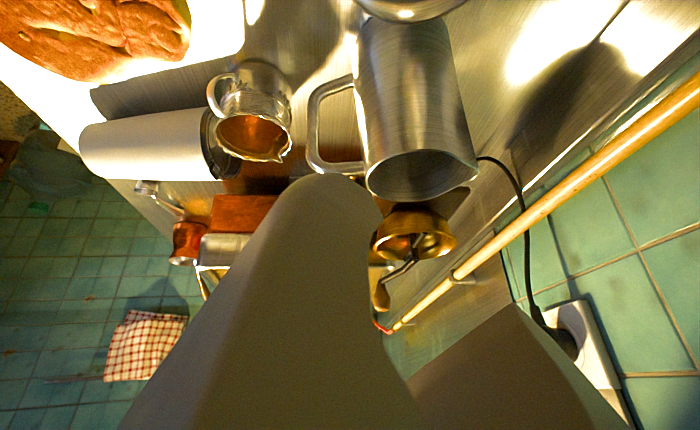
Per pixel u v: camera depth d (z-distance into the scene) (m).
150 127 0.413
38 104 0.450
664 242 0.324
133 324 1.511
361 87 0.327
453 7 0.283
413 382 0.128
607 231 0.379
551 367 0.078
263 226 0.057
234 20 0.349
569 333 0.413
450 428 0.091
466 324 0.699
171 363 0.063
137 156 0.418
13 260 1.711
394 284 1.196
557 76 0.418
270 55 0.381
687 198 0.308
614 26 0.358
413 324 1.057
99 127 0.436
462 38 0.369
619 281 0.366
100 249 1.753
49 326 1.589
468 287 0.689
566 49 0.387
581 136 0.389
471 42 0.373
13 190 1.871
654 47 0.318
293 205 0.057
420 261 0.950
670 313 0.321
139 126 0.417
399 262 0.993
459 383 0.098
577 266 0.418
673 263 0.317
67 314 1.613
